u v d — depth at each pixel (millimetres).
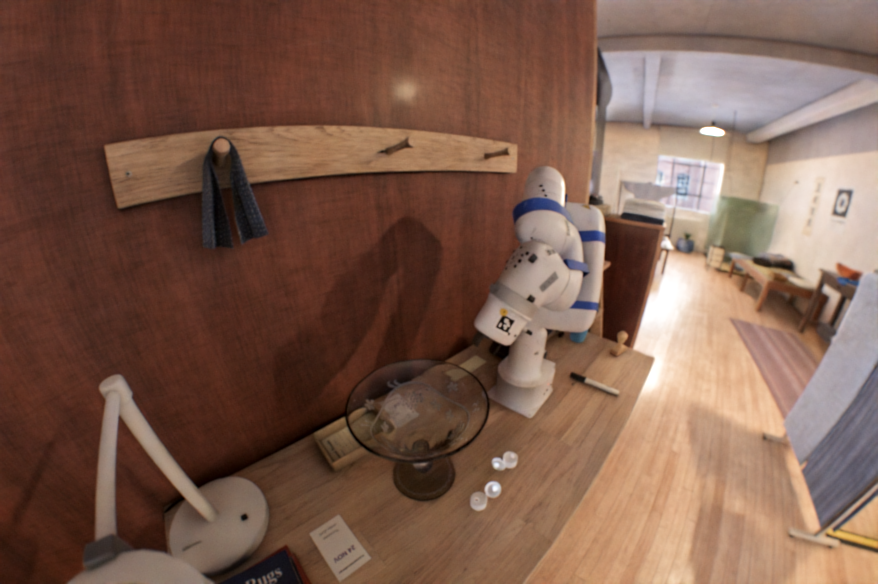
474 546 381
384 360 701
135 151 251
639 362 798
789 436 1054
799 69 1475
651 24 1711
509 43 652
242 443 490
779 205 3572
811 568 552
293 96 382
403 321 707
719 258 4067
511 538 390
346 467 517
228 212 378
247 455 503
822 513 632
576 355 852
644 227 1230
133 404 255
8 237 170
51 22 126
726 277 4001
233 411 464
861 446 566
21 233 181
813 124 2415
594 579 808
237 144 341
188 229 344
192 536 326
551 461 522
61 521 243
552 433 587
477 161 689
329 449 546
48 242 209
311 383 574
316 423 609
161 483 380
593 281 533
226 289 409
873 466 480
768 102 2443
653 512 1009
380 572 343
